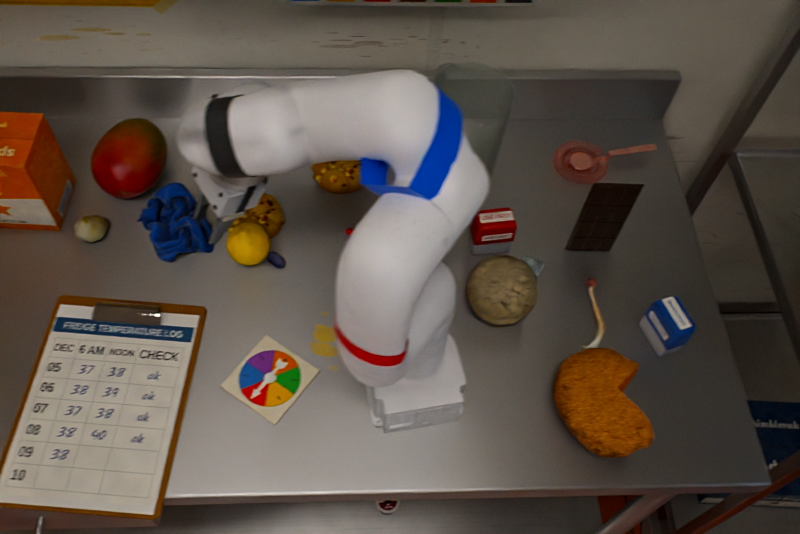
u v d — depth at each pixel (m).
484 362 1.116
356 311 0.695
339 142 0.687
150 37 1.229
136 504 0.984
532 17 1.219
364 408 1.072
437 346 0.941
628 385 1.105
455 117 0.671
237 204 0.894
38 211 1.168
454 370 1.025
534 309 1.167
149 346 1.104
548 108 1.355
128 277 1.171
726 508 1.388
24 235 1.205
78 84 1.271
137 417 1.046
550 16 1.218
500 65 1.304
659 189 1.301
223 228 0.951
